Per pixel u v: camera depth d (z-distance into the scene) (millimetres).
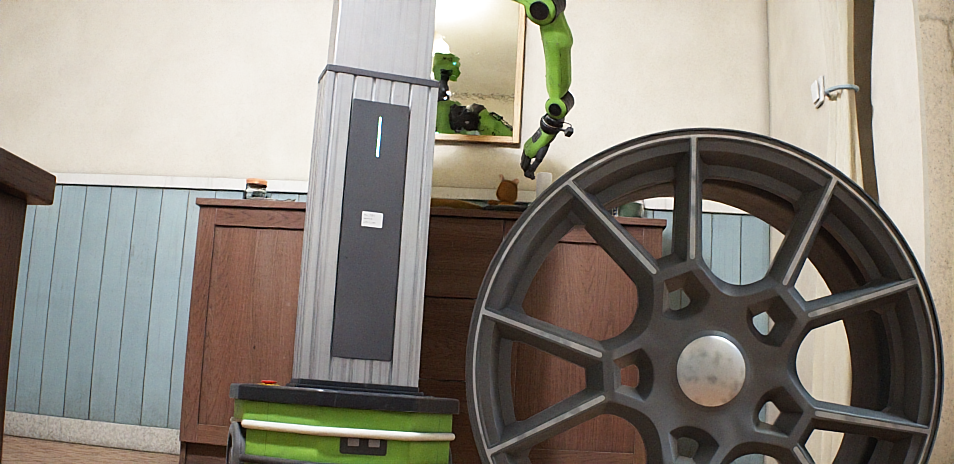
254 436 2045
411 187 2189
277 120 3384
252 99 3402
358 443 2002
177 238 3330
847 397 1974
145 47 3461
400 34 2244
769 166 1164
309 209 2164
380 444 2018
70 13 3505
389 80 2204
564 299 2814
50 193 904
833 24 2247
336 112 2153
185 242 3326
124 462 2688
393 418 2036
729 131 1156
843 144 2159
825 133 2596
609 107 3325
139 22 3480
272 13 3452
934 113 1894
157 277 3312
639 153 1159
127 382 3259
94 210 3365
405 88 2215
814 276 2653
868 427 1103
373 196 2155
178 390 3245
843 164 2141
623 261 1160
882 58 2132
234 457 2069
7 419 3256
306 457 1980
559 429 1124
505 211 2844
